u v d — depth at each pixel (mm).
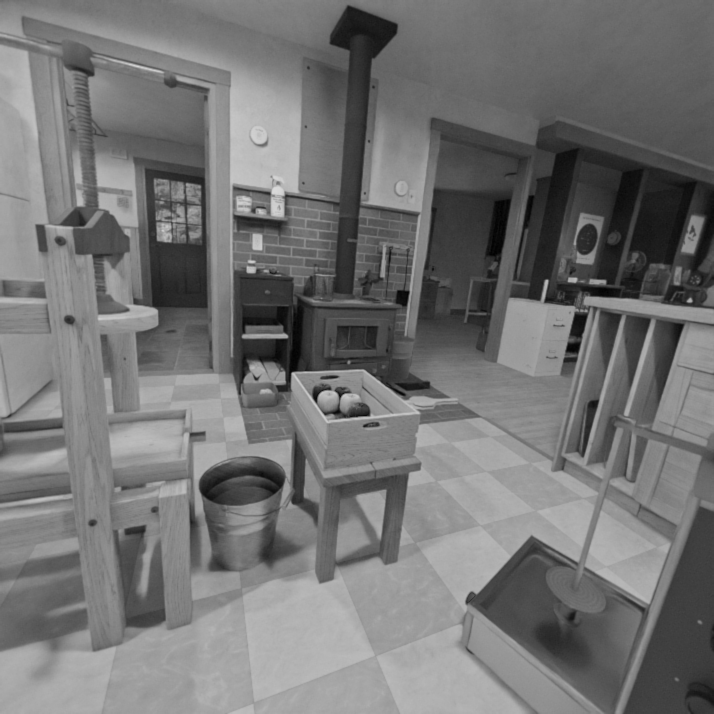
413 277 3368
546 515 1524
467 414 2522
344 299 2641
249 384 2488
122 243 979
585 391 1758
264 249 2783
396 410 1214
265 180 2685
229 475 1266
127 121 4492
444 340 5040
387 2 2062
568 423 1807
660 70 2488
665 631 624
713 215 4719
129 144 5028
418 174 3129
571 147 3554
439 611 1058
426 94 2975
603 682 785
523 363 3712
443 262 7460
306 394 1168
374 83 2773
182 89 3439
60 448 961
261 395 2321
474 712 823
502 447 2087
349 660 908
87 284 689
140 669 851
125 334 1077
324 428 994
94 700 787
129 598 1018
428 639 976
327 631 974
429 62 2631
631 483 1606
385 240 3139
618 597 1003
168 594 915
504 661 866
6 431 1015
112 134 4931
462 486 1678
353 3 2093
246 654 902
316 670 880
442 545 1311
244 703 804
